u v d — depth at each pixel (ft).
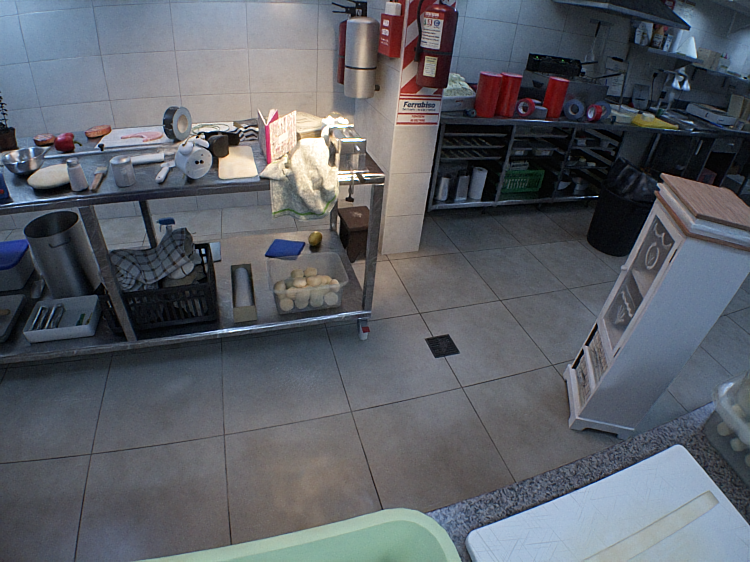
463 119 7.985
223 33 7.625
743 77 12.306
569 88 9.058
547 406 5.724
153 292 5.210
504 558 1.269
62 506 3.908
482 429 5.352
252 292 6.415
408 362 6.265
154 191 4.268
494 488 4.660
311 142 4.746
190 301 5.762
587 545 1.302
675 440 1.734
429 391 5.832
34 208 3.917
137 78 7.590
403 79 6.598
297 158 4.678
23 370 5.333
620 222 8.935
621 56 10.515
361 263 8.370
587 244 9.835
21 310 5.458
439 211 10.588
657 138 12.772
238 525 4.075
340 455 4.901
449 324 7.051
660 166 12.887
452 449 5.078
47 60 6.806
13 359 4.875
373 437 5.149
